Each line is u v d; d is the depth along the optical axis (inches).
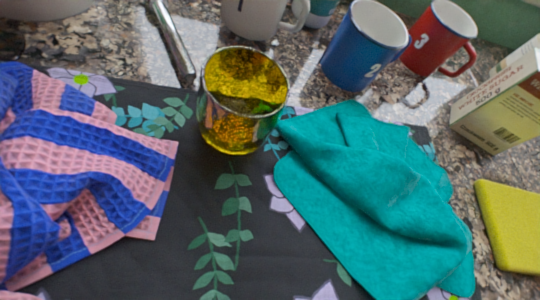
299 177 11.43
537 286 13.42
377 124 14.23
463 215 13.93
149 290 8.21
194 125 11.17
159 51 12.30
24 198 6.39
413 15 22.48
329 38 16.94
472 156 16.34
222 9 14.15
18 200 6.27
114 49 11.59
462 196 14.53
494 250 13.26
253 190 10.74
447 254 10.92
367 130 13.39
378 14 14.50
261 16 13.39
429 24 16.20
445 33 15.79
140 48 12.04
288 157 11.81
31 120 7.78
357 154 11.82
